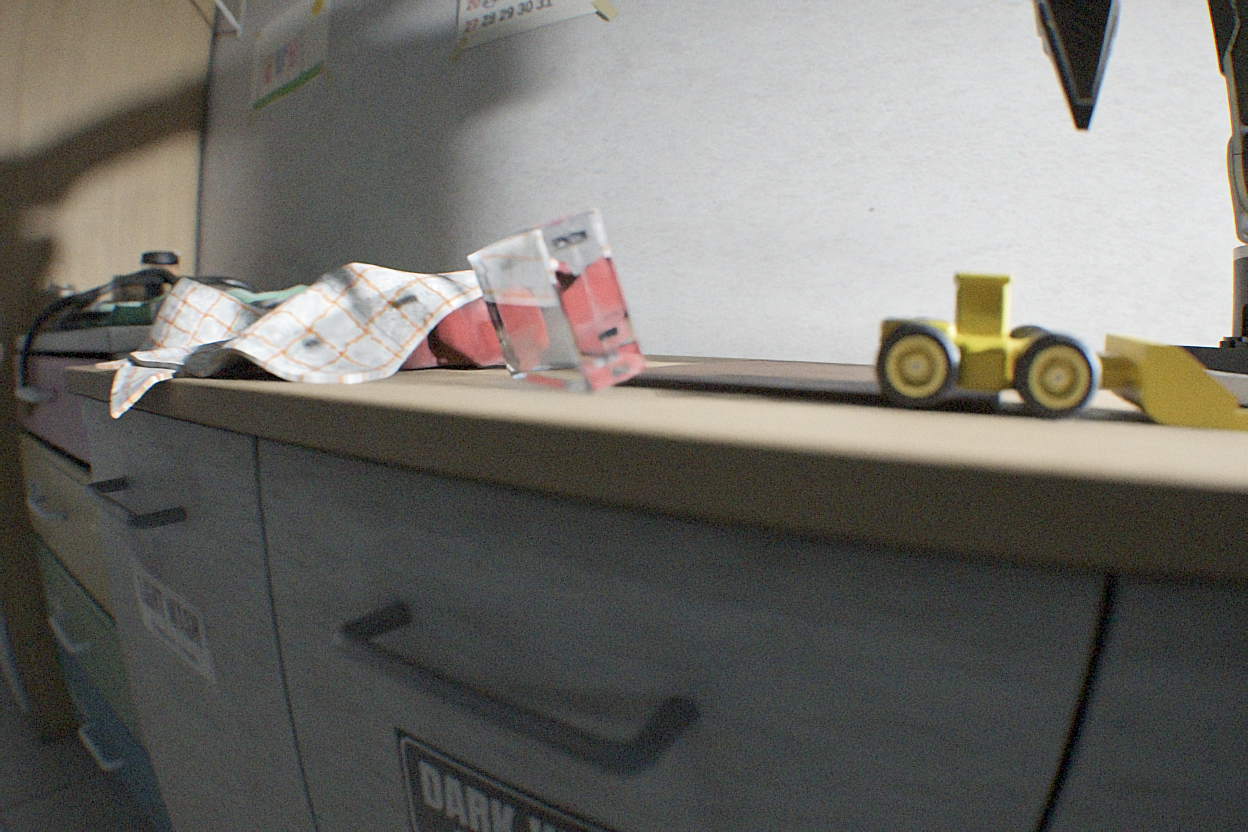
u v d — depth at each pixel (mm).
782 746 191
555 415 207
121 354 628
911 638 168
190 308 536
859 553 175
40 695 1043
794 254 674
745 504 173
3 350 989
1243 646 118
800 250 670
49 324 980
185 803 539
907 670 169
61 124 1027
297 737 358
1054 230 533
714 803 206
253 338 334
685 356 704
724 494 176
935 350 215
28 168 984
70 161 1062
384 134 986
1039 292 548
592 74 777
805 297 673
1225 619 121
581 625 228
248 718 395
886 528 154
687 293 743
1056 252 534
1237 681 119
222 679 410
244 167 1235
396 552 278
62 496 782
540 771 248
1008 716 154
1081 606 143
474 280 427
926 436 168
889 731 173
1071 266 528
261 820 422
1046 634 148
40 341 831
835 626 180
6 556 1002
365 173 1017
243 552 360
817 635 183
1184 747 126
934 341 214
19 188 975
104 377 442
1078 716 152
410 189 962
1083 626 143
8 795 843
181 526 413
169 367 377
